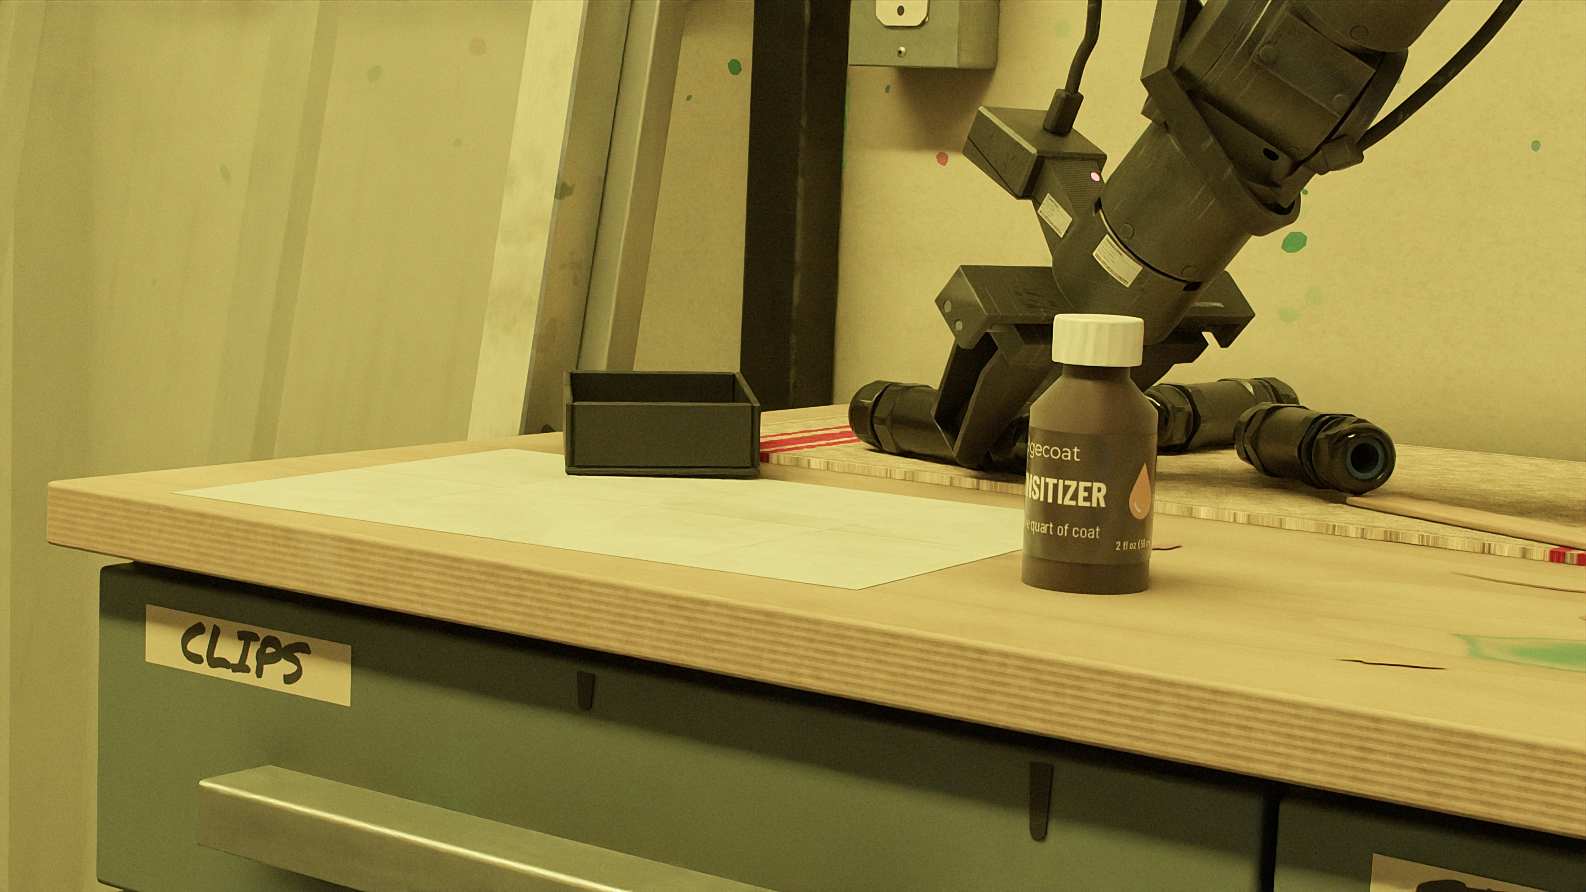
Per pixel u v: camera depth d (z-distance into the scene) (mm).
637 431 1115
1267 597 886
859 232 1551
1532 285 1316
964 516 1043
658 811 883
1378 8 956
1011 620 824
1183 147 1016
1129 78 1441
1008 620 824
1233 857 758
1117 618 835
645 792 886
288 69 1669
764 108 1534
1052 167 1103
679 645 855
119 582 1036
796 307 1531
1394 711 714
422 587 921
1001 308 1051
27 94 1716
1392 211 1357
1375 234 1363
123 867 1046
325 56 1562
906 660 804
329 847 927
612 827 895
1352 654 791
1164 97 1008
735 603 841
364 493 1037
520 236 1457
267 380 1657
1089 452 872
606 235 1473
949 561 931
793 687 831
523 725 916
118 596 1037
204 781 966
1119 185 1052
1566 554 986
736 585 866
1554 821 688
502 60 1481
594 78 1460
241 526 973
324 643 970
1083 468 873
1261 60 983
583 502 1038
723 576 883
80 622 1632
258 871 1000
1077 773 787
